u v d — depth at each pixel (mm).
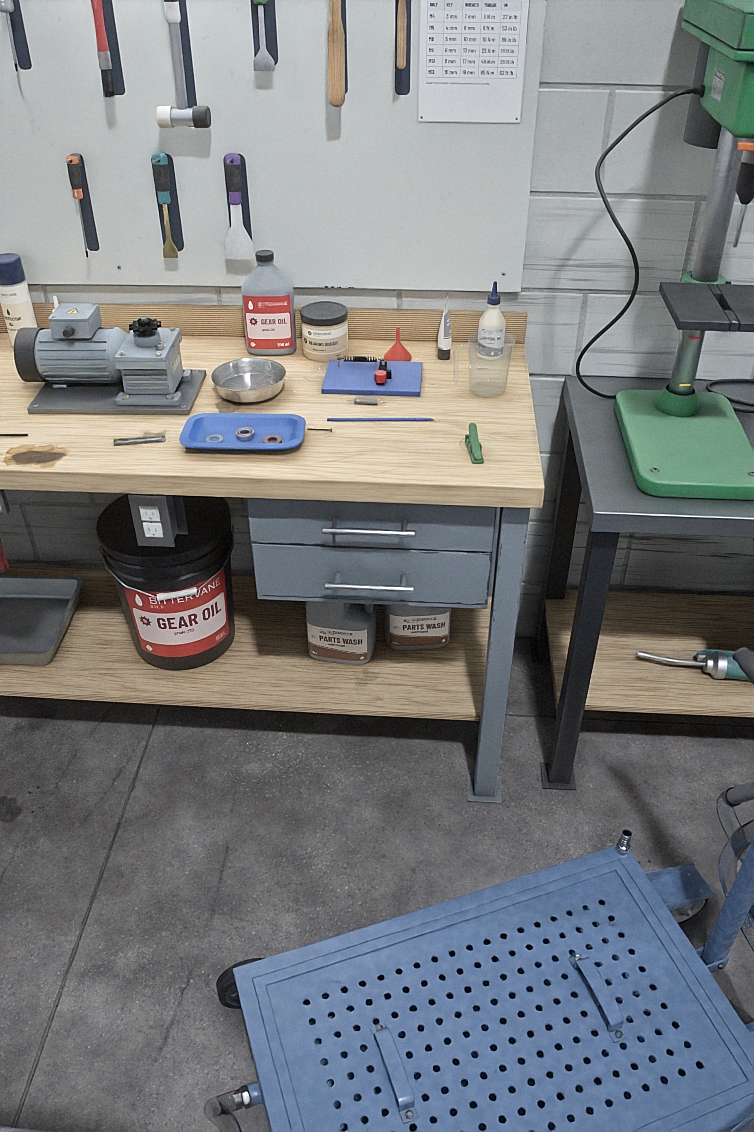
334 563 1728
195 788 2149
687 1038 1499
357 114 1723
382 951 1631
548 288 1938
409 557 1706
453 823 2066
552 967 1603
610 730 2286
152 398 1748
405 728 2297
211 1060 1647
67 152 1804
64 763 2209
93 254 1935
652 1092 1430
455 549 1686
